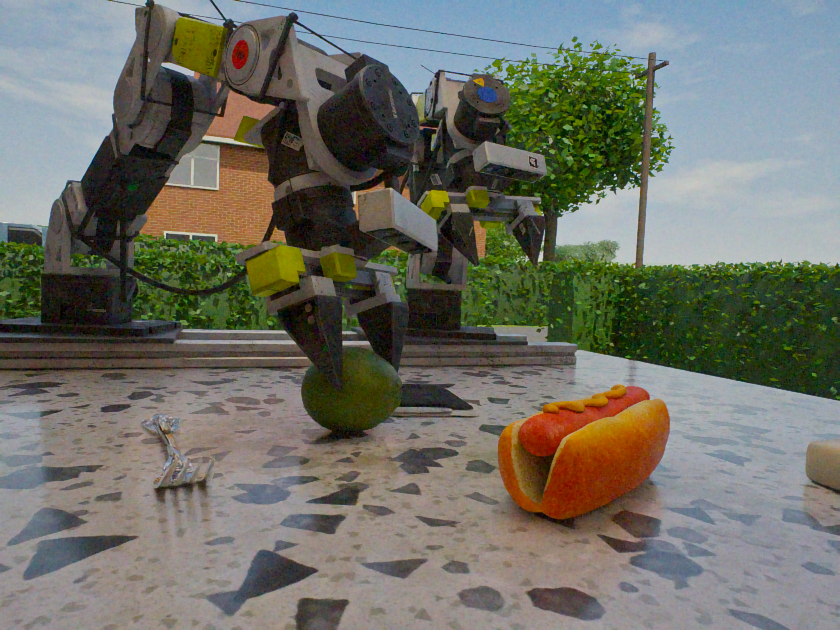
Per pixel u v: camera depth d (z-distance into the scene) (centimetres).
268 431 39.5
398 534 24.0
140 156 57.7
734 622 18.6
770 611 19.3
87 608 17.8
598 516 26.9
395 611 18.3
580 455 24.4
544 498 25.1
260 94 39.5
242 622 17.4
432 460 34.5
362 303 44.3
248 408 46.2
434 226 43.2
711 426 47.0
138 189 61.7
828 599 20.3
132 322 70.7
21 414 41.2
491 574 21.0
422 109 81.5
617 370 79.3
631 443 28.0
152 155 58.9
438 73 68.6
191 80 55.9
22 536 22.4
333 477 30.7
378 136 36.2
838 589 21.0
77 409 43.4
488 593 19.7
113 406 44.9
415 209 39.3
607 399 30.6
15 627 16.7
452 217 62.2
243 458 33.3
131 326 65.3
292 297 36.2
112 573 19.9
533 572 21.3
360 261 41.6
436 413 46.4
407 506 27.1
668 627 18.1
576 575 21.2
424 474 31.9
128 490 27.6
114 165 56.2
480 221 70.3
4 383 52.0
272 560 21.3
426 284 80.9
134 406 45.2
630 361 90.8
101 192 57.9
